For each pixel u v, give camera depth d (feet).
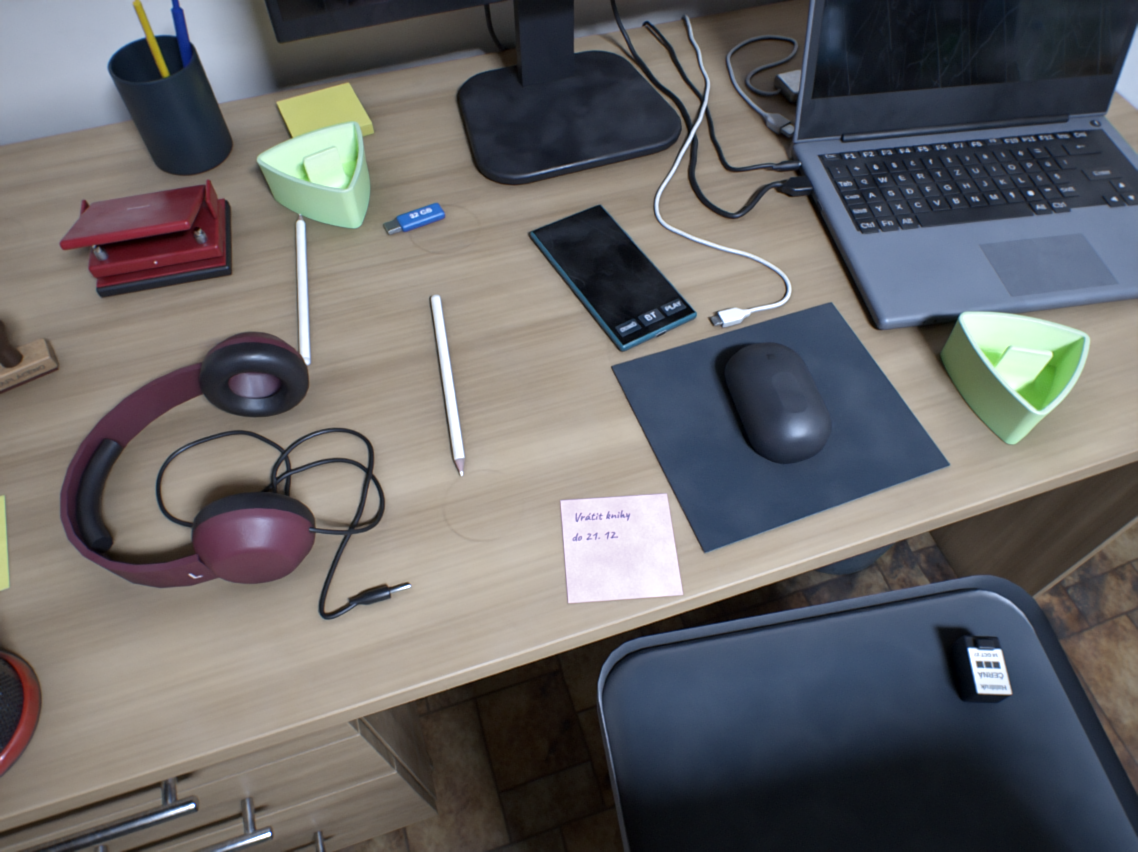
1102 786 2.233
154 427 1.939
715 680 2.382
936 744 2.270
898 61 2.373
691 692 2.362
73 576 1.721
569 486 1.860
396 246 2.292
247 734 1.545
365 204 2.356
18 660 1.590
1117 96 2.748
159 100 2.233
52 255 2.262
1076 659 4.089
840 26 2.283
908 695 2.351
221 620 1.671
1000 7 2.320
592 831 3.628
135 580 1.659
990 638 2.347
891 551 4.421
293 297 2.179
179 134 2.333
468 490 1.851
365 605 1.694
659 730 2.305
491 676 4.017
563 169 2.435
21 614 1.672
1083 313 2.179
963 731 2.291
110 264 2.111
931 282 2.162
